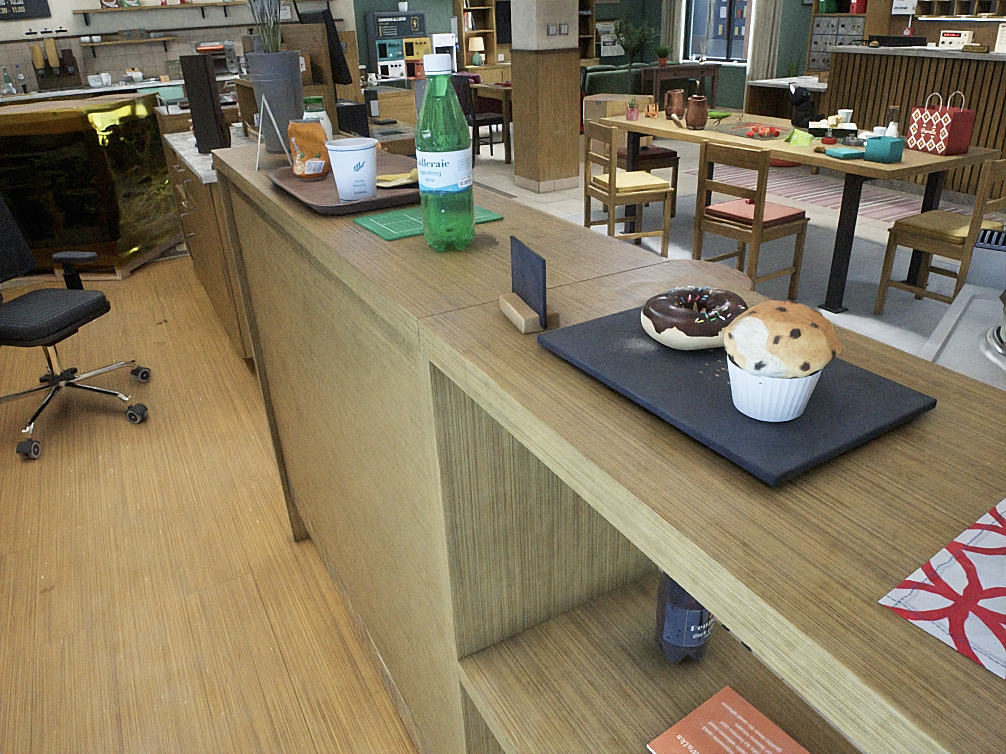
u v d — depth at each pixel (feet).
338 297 3.429
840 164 10.974
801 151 11.772
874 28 25.710
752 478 1.484
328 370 4.039
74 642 6.134
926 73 17.935
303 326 4.365
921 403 1.638
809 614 1.147
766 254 14.930
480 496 2.666
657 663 2.893
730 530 1.340
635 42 25.225
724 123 14.765
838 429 1.553
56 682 5.749
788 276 13.696
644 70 27.553
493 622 2.964
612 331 2.064
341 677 5.746
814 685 1.116
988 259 6.287
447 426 2.471
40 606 6.533
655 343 1.981
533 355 2.048
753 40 30.773
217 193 9.429
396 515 3.490
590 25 35.491
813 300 12.562
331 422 4.335
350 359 3.522
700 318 1.877
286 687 5.671
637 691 2.776
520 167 21.021
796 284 12.451
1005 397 1.739
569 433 1.668
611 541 3.133
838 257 11.738
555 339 2.028
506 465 2.669
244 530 7.460
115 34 26.664
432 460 2.560
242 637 6.151
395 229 3.255
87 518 7.715
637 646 2.975
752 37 30.916
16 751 5.178
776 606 1.166
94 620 6.364
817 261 14.425
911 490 1.425
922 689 1.008
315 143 4.185
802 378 1.510
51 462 8.746
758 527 1.344
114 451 8.931
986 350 5.272
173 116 13.108
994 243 6.372
